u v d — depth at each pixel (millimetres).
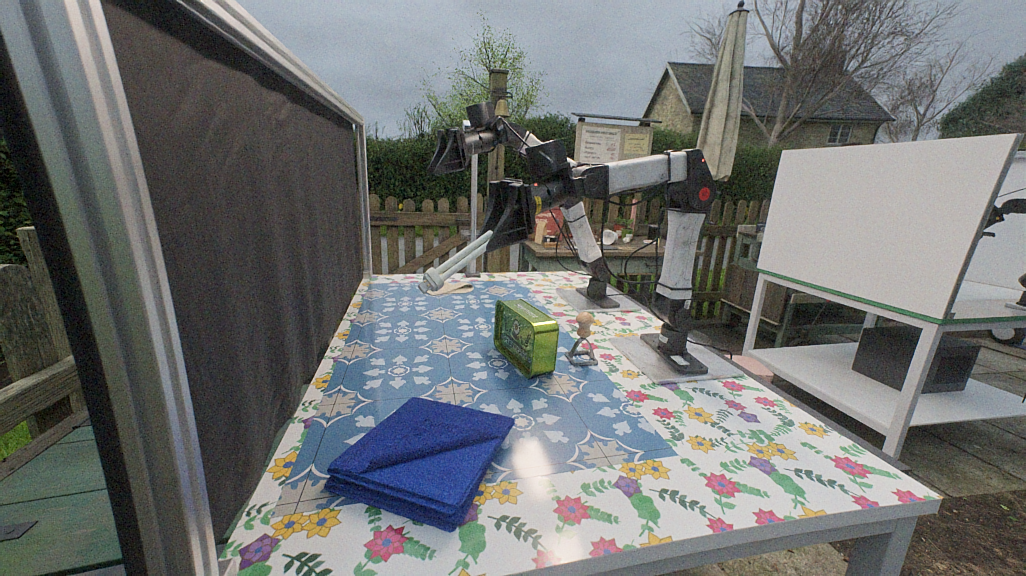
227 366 456
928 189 1607
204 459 416
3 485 716
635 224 3054
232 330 467
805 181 2070
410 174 9006
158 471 313
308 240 818
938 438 2106
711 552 508
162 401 294
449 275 638
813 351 2494
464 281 1508
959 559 1446
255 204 546
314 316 859
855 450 652
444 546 449
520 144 1083
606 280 1306
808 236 2059
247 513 483
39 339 911
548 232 2635
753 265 3041
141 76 338
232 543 447
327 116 993
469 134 1034
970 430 2192
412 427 598
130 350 286
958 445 2057
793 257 2141
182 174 384
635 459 599
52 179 246
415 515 482
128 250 264
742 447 640
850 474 598
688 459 606
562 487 540
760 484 565
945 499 1706
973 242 1503
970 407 1969
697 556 503
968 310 1712
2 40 238
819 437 678
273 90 628
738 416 723
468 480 497
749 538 502
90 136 245
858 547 631
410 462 529
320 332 894
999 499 1738
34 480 726
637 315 1226
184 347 382
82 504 677
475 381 800
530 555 443
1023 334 3313
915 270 1646
